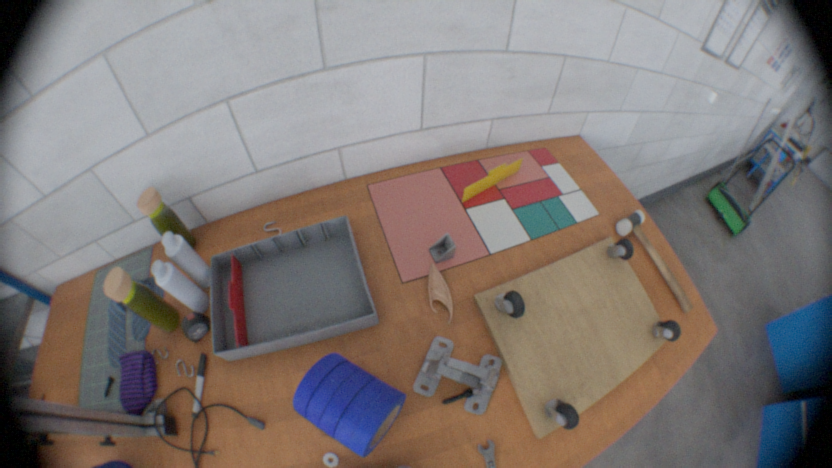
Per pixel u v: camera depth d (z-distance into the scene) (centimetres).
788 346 95.5
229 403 40.8
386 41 47.2
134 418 29.6
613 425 39.1
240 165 56.6
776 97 140.5
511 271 58.8
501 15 47.9
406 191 70.2
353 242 55.5
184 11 26.6
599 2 47.0
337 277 56.8
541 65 61.5
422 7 43.0
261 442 37.6
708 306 140.7
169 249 41.9
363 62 49.4
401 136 68.0
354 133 62.6
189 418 37.3
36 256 37.3
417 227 64.4
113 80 27.3
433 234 63.4
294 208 67.0
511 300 46.5
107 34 21.4
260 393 42.9
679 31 56.6
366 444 30.7
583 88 71.6
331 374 36.3
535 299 53.3
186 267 46.2
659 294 54.8
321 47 43.7
